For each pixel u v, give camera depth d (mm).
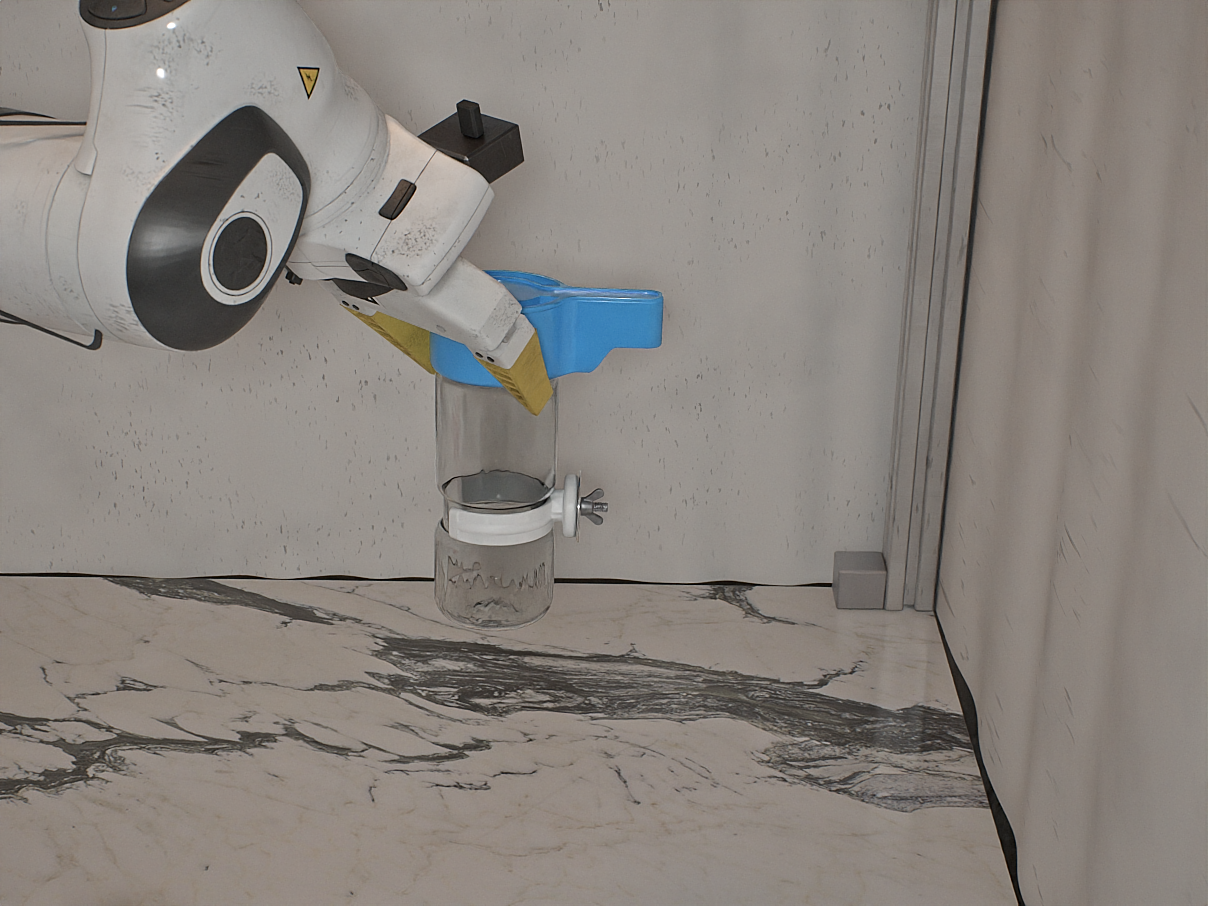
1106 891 1143
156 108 887
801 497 1718
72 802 1457
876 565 1711
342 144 968
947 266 1586
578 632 1677
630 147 1592
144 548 1738
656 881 1385
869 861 1408
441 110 1580
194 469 1710
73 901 1358
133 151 886
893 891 1379
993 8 1517
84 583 1739
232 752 1515
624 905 1361
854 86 1574
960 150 1545
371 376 1672
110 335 922
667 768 1504
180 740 1528
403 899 1364
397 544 1741
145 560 1743
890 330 1656
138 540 1736
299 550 1742
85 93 1574
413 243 972
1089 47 1233
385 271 975
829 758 1519
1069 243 1280
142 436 1694
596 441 1703
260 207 909
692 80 1566
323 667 1623
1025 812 1373
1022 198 1428
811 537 1737
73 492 1721
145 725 1546
